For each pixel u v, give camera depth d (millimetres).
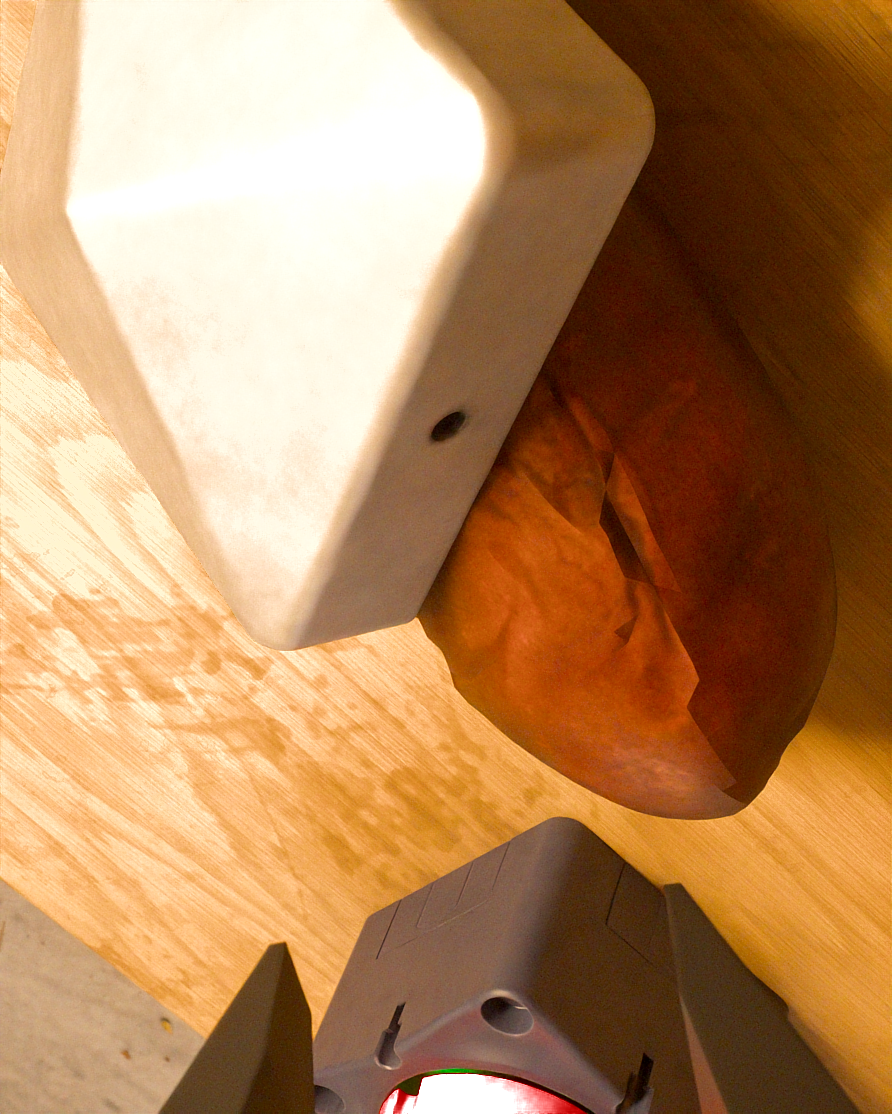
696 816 284
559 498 247
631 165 210
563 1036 336
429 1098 345
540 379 242
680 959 158
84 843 420
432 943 369
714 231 278
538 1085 356
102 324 245
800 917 365
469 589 261
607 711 264
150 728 388
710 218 277
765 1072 143
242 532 245
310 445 230
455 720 360
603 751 270
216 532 248
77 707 391
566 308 225
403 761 371
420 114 200
